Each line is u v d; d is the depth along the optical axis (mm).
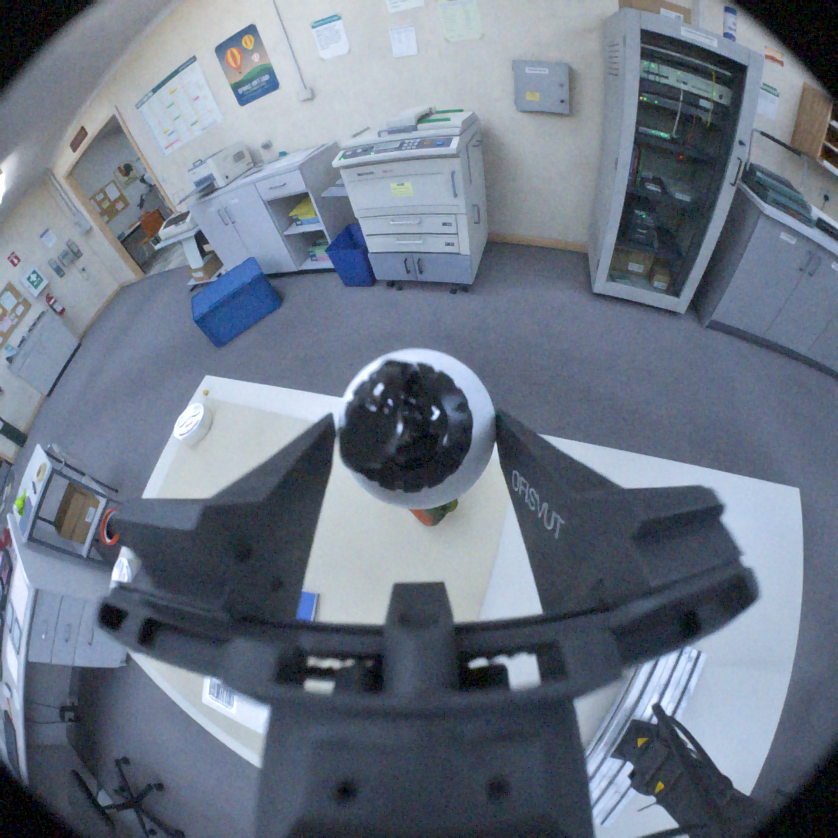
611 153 1039
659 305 1518
